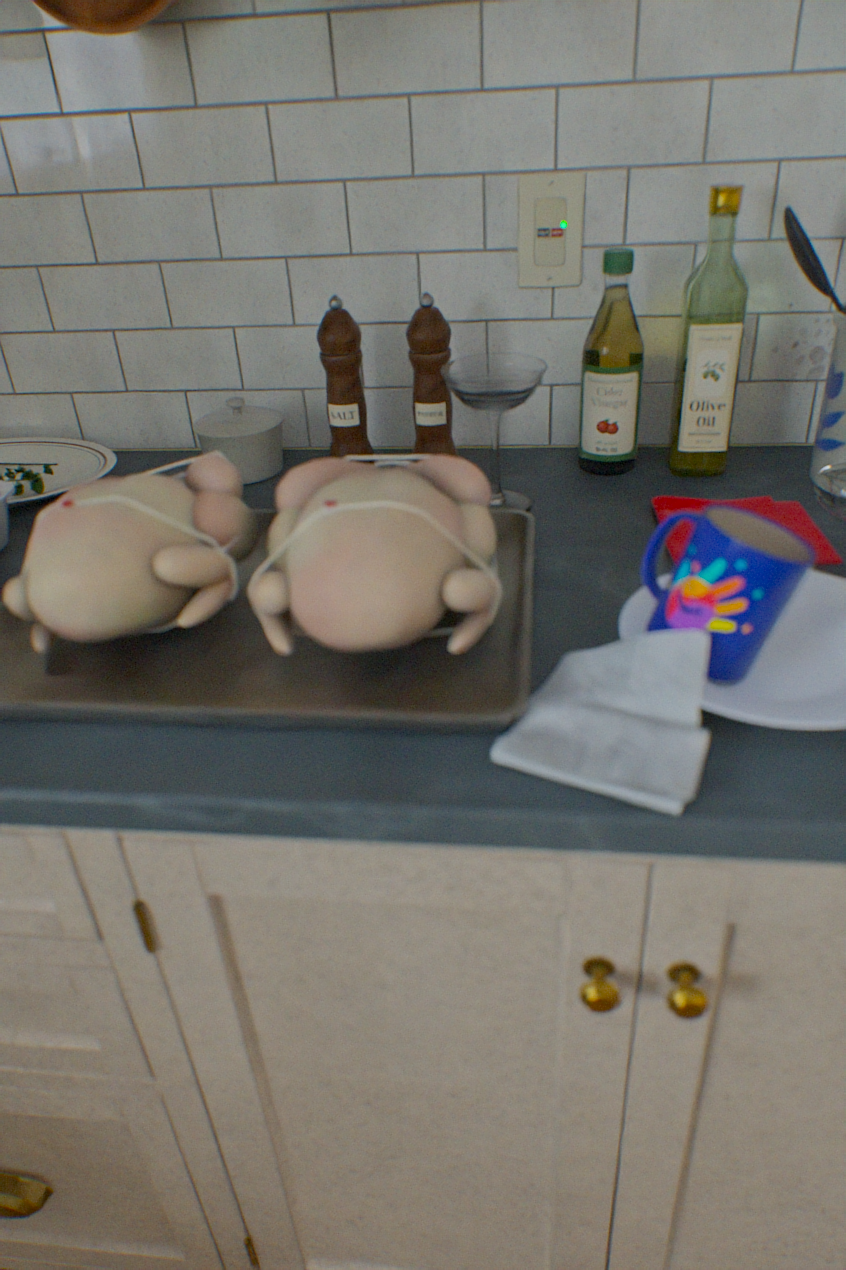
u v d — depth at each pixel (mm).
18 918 705
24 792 590
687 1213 844
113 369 1103
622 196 938
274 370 1081
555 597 773
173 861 648
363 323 1042
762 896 600
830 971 644
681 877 599
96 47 920
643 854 553
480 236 974
